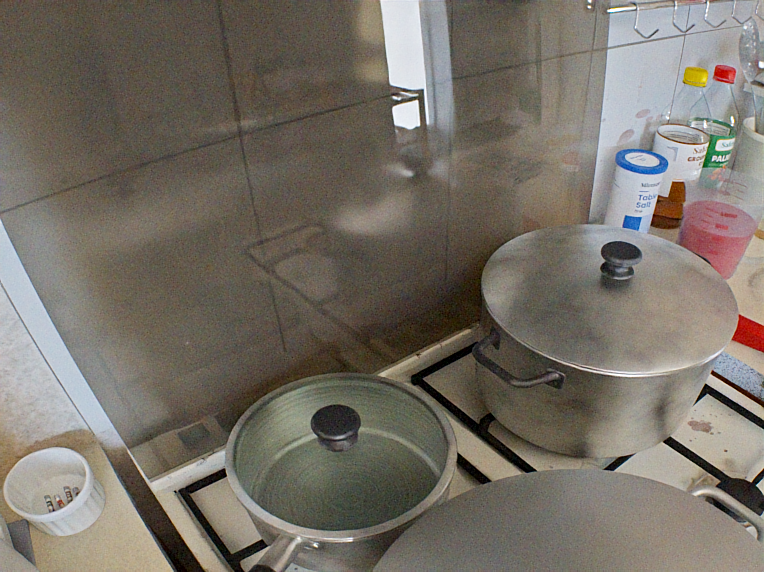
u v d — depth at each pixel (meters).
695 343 0.500
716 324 0.518
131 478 0.677
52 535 0.521
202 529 0.575
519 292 0.562
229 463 0.487
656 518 0.346
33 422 0.552
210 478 0.610
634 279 0.550
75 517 0.515
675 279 0.555
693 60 0.874
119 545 0.519
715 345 0.501
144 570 0.498
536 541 0.336
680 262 0.585
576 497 0.368
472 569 0.326
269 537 0.481
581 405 0.531
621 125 0.851
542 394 0.547
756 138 0.882
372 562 0.474
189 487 0.600
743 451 0.618
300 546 0.438
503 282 0.580
